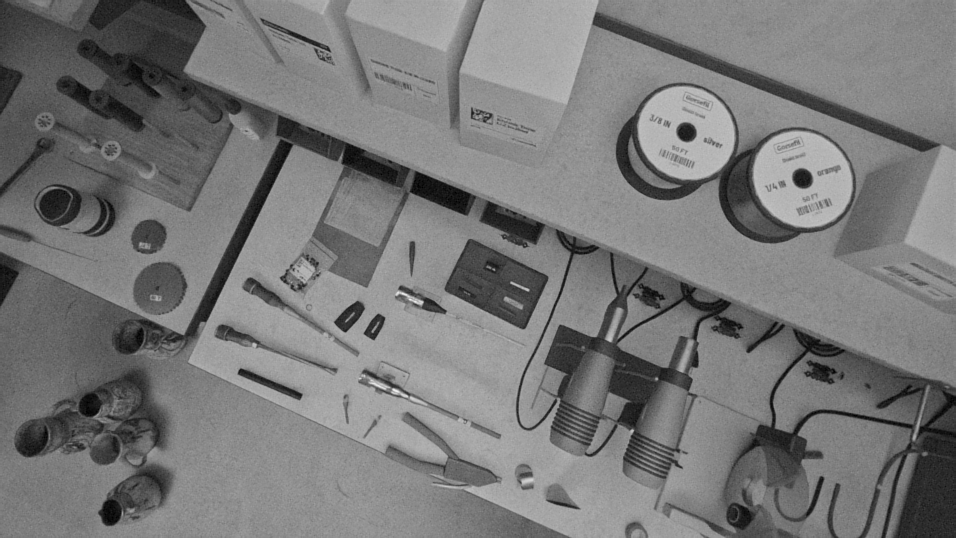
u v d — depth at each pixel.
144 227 1.023
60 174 1.052
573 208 0.558
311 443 1.833
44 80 1.084
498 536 1.778
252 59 0.589
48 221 0.926
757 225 0.530
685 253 0.550
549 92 0.409
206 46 0.592
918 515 0.895
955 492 0.847
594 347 0.787
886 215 0.498
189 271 1.019
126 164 0.967
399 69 0.477
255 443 1.834
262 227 1.031
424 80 0.479
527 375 0.982
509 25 0.418
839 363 0.980
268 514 1.796
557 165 0.566
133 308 1.008
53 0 0.601
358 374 0.985
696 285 0.553
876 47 0.471
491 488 0.950
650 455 0.745
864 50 0.480
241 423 1.845
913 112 0.525
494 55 0.414
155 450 1.832
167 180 1.029
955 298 0.500
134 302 1.010
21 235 1.019
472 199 0.759
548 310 1.000
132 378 1.872
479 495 0.949
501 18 0.419
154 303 0.999
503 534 1.779
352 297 1.008
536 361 0.986
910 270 0.495
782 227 0.494
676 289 1.004
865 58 0.488
